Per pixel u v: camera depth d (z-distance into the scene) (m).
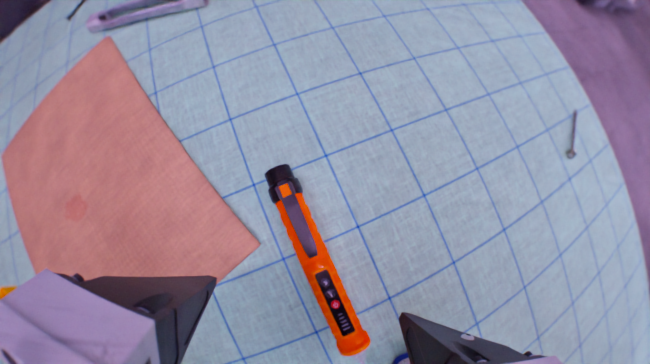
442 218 0.207
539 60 0.259
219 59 0.228
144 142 0.203
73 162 0.194
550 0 1.437
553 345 0.184
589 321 0.190
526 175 0.221
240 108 0.218
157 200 0.193
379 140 0.218
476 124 0.228
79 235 0.181
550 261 0.204
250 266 0.191
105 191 0.191
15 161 0.189
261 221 0.199
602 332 0.187
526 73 0.250
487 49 0.252
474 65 0.245
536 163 0.225
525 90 0.244
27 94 0.212
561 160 0.228
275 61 0.230
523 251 0.204
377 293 0.192
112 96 0.211
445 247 0.202
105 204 0.189
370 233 0.202
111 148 0.200
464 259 0.201
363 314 0.188
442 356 0.085
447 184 0.214
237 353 0.176
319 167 0.211
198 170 0.200
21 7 0.227
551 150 0.230
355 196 0.207
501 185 0.217
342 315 0.167
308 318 0.185
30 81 0.216
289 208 0.178
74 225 0.182
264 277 0.190
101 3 0.245
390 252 0.199
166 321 0.067
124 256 0.181
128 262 0.180
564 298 0.196
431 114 0.227
